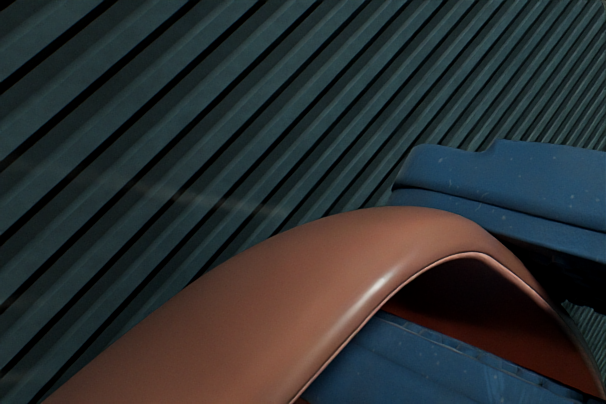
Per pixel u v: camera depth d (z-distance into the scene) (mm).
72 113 61
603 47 154
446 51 105
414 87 101
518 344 94
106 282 69
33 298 63
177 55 68
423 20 98
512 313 80
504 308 79
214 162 75
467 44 109
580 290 74
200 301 50
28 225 61
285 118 82
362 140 95
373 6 88
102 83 62
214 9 69
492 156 67
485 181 64
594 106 161
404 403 52
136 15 63
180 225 74
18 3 55
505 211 62
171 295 76
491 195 63
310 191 89
